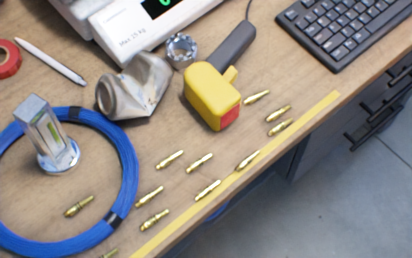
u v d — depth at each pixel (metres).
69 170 0.771
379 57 0.870
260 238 1.549
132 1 0.834
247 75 0.853
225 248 1.535
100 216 0.750
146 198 0.751
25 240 0.718
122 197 0.740
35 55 0.858
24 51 0.867
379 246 1.544
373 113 1.092
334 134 1.162
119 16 0.826
